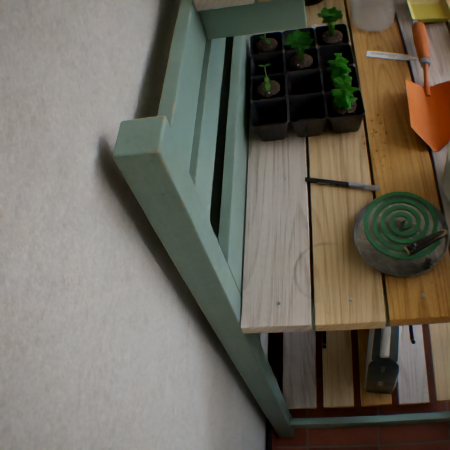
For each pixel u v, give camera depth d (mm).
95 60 462
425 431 1363
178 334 661
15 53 333
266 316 728
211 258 592
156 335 581
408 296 701
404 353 1326
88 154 442
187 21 605
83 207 428
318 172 843
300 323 713
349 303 714
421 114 854
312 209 807
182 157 501
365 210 780
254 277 765
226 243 697
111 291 472
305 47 880
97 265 447
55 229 380
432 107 866
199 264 594
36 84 361
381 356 1067
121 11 527
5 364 305
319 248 769
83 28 438
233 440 936
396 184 801
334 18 898
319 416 1450
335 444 1398
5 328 309
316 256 763
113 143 496
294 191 832
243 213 820
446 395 1243
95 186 453
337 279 737
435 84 897
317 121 840
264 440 1299
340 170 836
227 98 1094
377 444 1373
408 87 864
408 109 877
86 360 413
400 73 927
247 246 795
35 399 334
